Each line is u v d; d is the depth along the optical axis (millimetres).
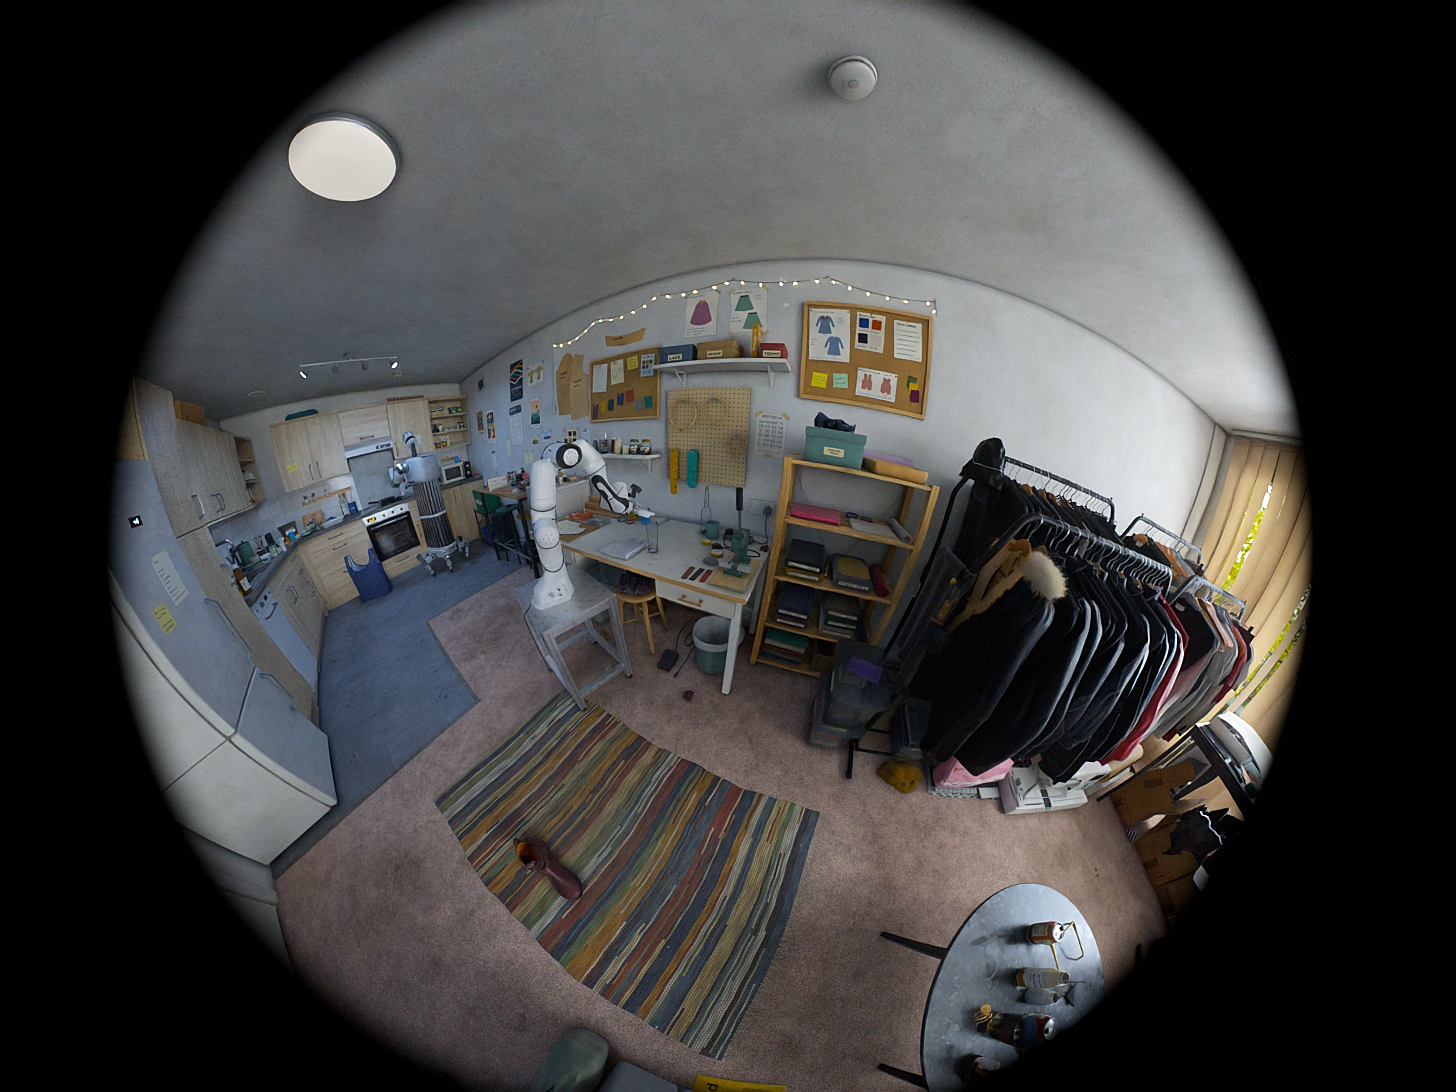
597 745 997
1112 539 352
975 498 828
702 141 241
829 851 560
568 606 1051
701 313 1169
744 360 1051
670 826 692
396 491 2007
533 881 370
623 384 1528
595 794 772
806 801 781
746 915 368
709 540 1458
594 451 1047
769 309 1039
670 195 475
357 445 1261
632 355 1417
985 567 585
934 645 574
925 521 873
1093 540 293
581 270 919
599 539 1446
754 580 1132
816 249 737
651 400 1502
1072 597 276
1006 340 578
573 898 347
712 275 1040
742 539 1075
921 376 879
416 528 2095
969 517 942
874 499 1236
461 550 2532
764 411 1296
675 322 1244
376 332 618
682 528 1646
